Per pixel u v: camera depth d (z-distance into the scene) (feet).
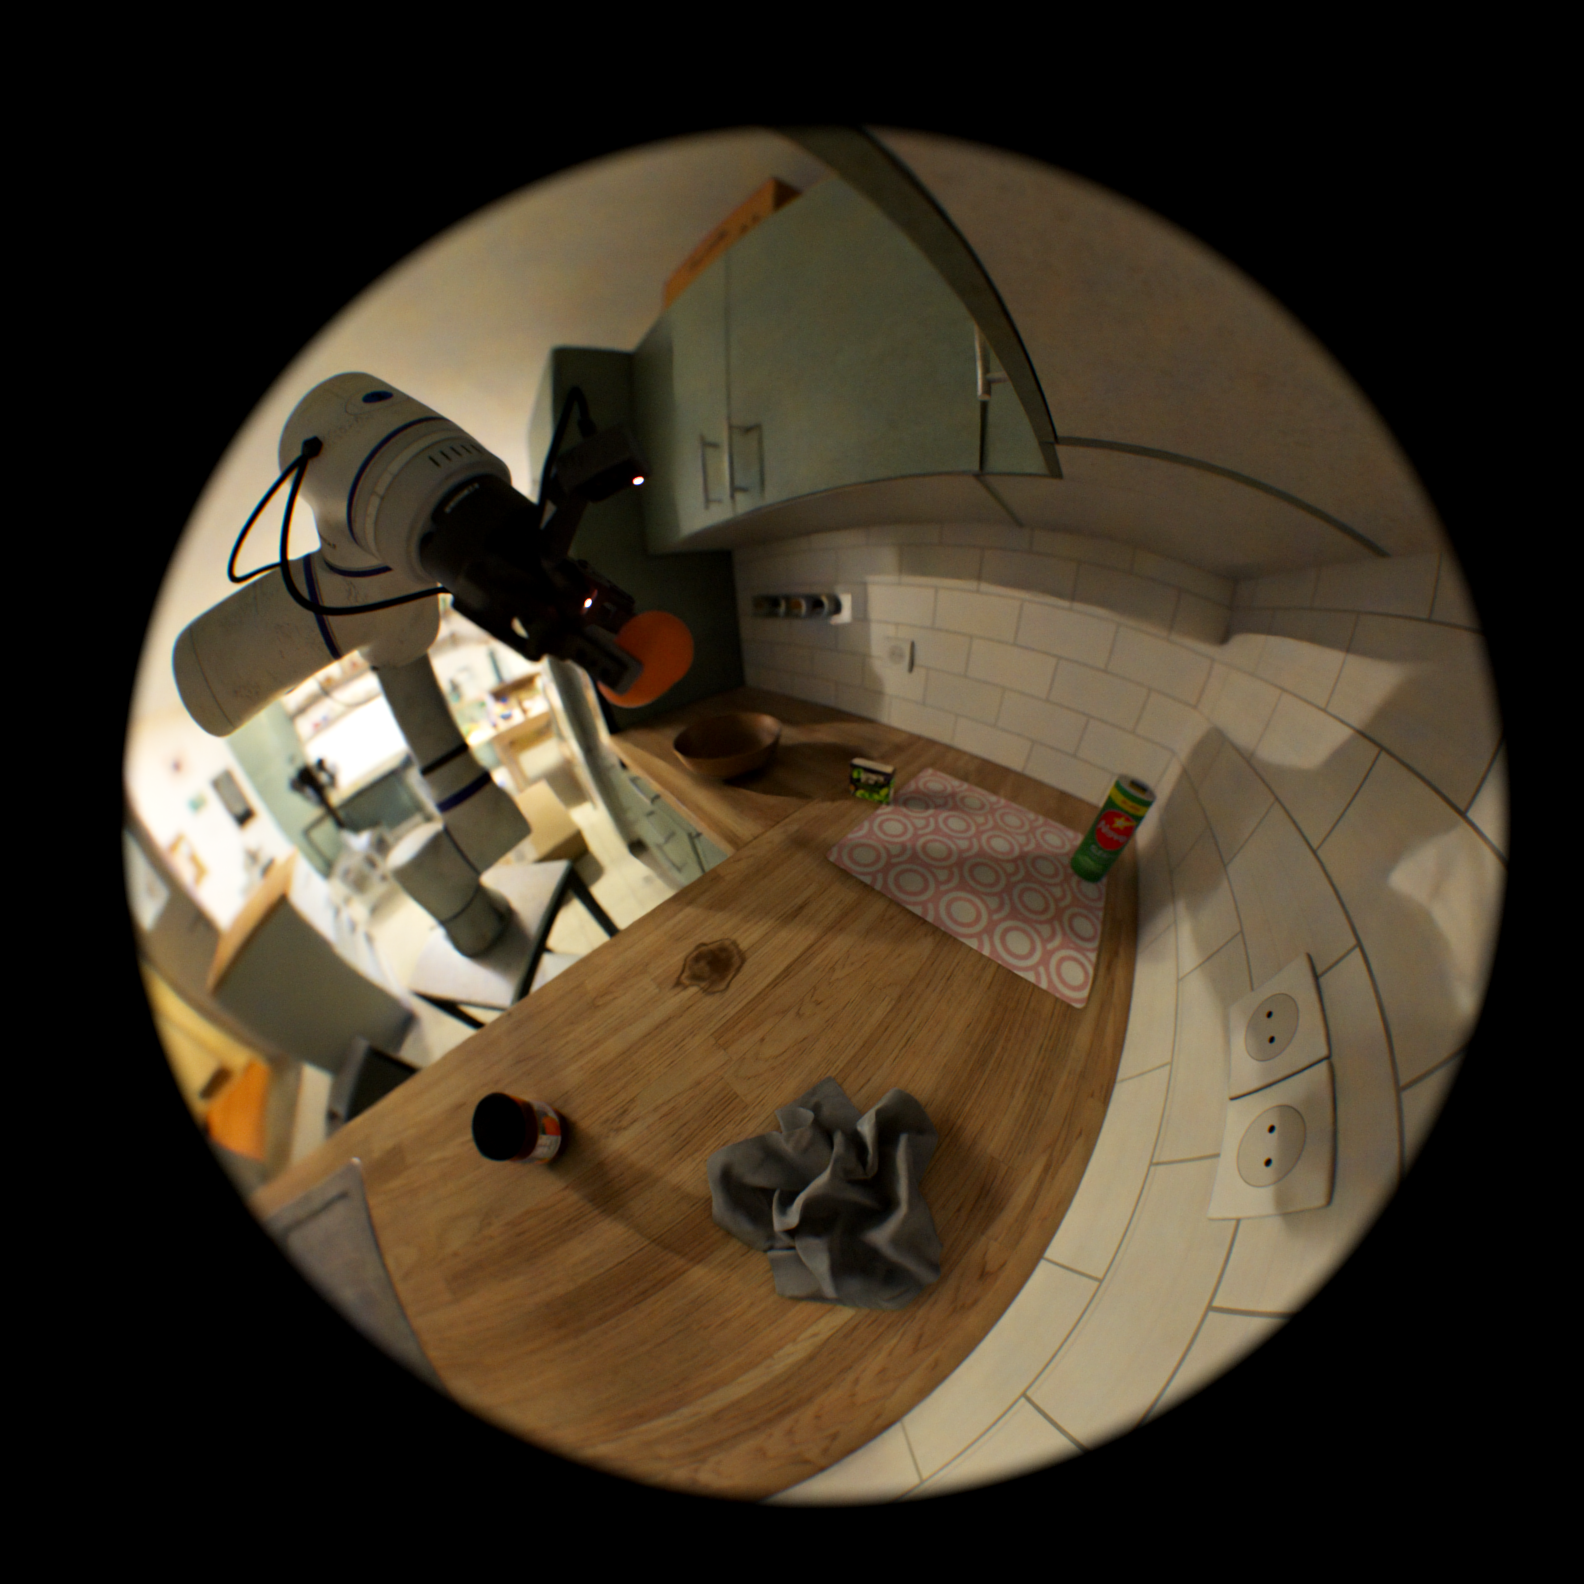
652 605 2.800
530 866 2.390
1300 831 0.328
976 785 2.171
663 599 2.852
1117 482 0.503
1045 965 1.100
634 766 2.570
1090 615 1.433
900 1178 0.542
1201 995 0.526
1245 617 0.645
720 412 1.163
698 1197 0.543
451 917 1.465
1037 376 0.224
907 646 2.432
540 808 5.136
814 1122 0.688
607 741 3.049
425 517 0.189
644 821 4.218
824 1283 0.320
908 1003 1.059
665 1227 0.450
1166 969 0.776
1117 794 1.164
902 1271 0.362
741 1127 0.732
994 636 1.950
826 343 0.633
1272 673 0.490
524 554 0.344
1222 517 0.330
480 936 1.643
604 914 2.925
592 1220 0.410
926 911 1.369
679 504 1.844
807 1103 0.798
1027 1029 0.918
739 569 3.192
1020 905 1.352
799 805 2.019
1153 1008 0.731
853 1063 0.901
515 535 0.329
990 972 1.122
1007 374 0.250
